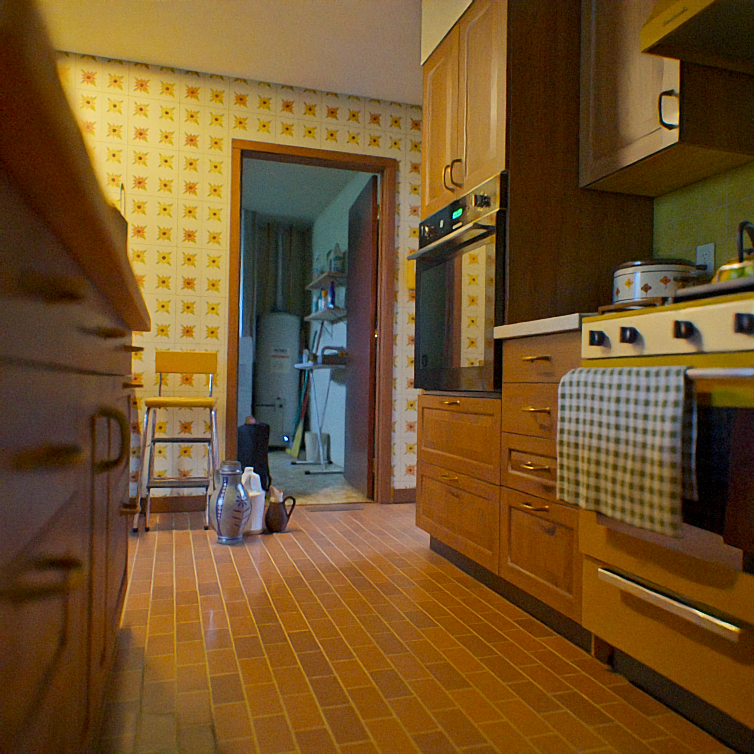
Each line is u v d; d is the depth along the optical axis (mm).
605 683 1581
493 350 2128
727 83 1821
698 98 1790
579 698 1502
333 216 6044
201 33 3197
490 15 2249
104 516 1217
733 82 1827
